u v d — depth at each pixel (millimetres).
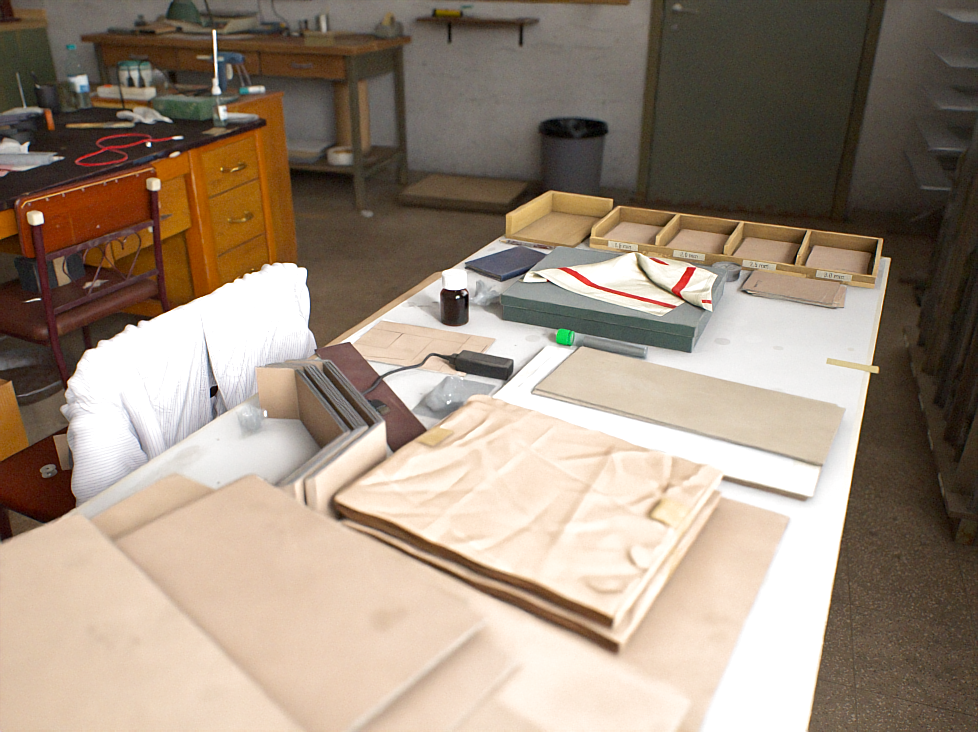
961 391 2256
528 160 4927
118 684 554
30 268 2258
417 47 4854
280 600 638
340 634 606
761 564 818
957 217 2669
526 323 1346
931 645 1772
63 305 2110
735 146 4532
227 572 666
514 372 1194
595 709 568
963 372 2234
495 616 648
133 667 567
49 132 2704
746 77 4371
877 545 2068
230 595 643
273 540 703
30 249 1990
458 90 4884
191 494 787
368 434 900
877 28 4081
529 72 4711
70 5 5467
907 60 4107
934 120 4025
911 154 4275
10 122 2588
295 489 819
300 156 4739
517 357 1238
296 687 563
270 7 5036
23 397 2626
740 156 4545
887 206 4414
